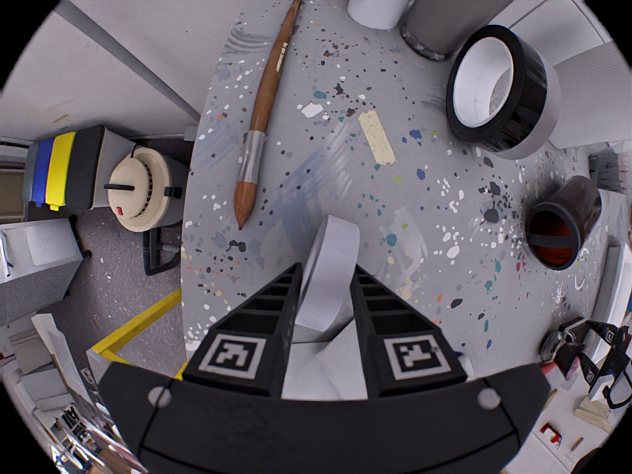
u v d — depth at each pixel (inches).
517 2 3.63
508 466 53.85
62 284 33.33
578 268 8.38
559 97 2.91
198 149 6.61
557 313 8.53
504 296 7.91
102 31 4.70
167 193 27.90
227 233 6.96
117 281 41.05
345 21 6.34
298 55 6.44
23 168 31.44
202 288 7.09
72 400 42.81
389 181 7.09
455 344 7.95
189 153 39.60
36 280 21.12
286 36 5.89
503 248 7.65
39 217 36.20
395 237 7.29
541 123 3.53
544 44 5.10
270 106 6.23
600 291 9.02
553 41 4.35
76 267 35.79
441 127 7.00
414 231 7.31
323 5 6.18
